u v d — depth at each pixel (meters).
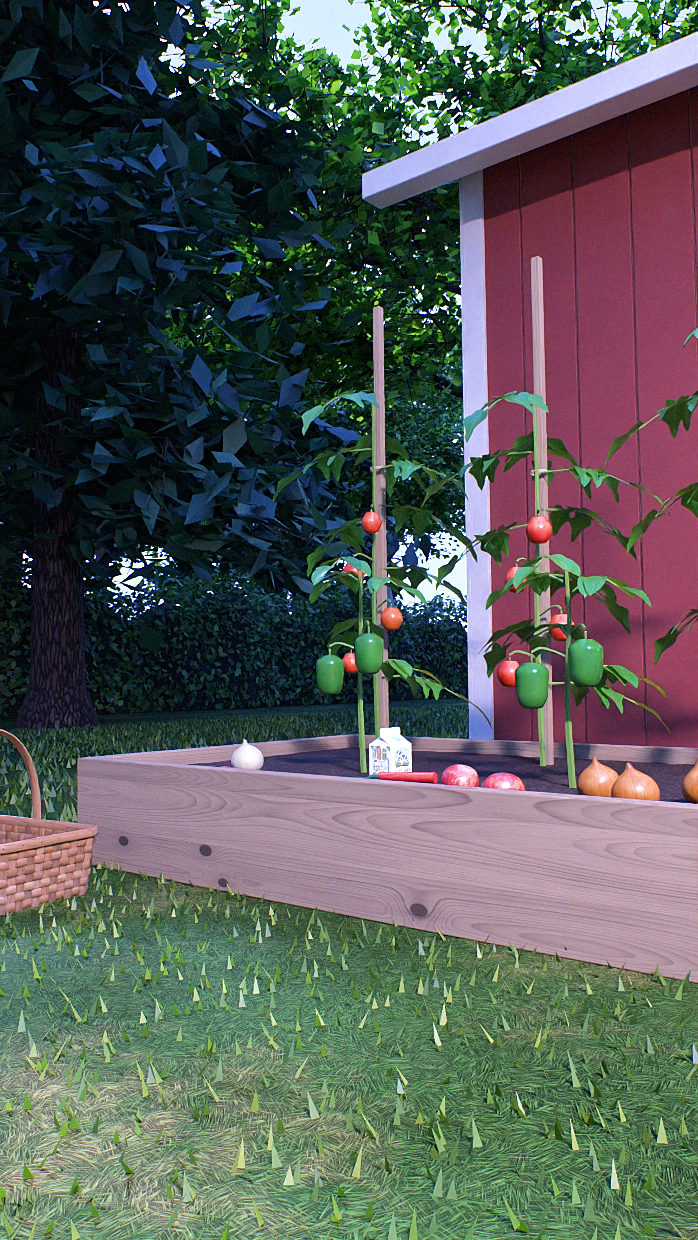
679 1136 0.880
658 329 3.035
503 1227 0.739
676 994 1.255
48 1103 0.964
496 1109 0.941
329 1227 0.742
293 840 1.795
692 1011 1.205
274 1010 1.230
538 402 2.244
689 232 2.979
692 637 2.938
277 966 1.380
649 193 3.066
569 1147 0.864
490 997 1.270
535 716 3.273
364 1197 0.785
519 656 3.319
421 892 1.607
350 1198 0.784
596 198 3.184
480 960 1.435
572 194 3.247
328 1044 1.115
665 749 2.331
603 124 3.175
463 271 3.492
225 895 1.878
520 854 1.491
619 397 3.113
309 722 8.251
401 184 3.342
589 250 3.195
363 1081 1.012
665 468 3.008
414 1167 0.832
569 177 3.249
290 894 1.796
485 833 1.532
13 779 3.846
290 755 2.670
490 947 1.502
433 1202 0.776
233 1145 0.875
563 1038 1.124
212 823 1.937
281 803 1.817
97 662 10.635
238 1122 0.921
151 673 11.297
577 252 3.223
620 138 3.135
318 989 1.271
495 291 3.424
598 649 1.785
